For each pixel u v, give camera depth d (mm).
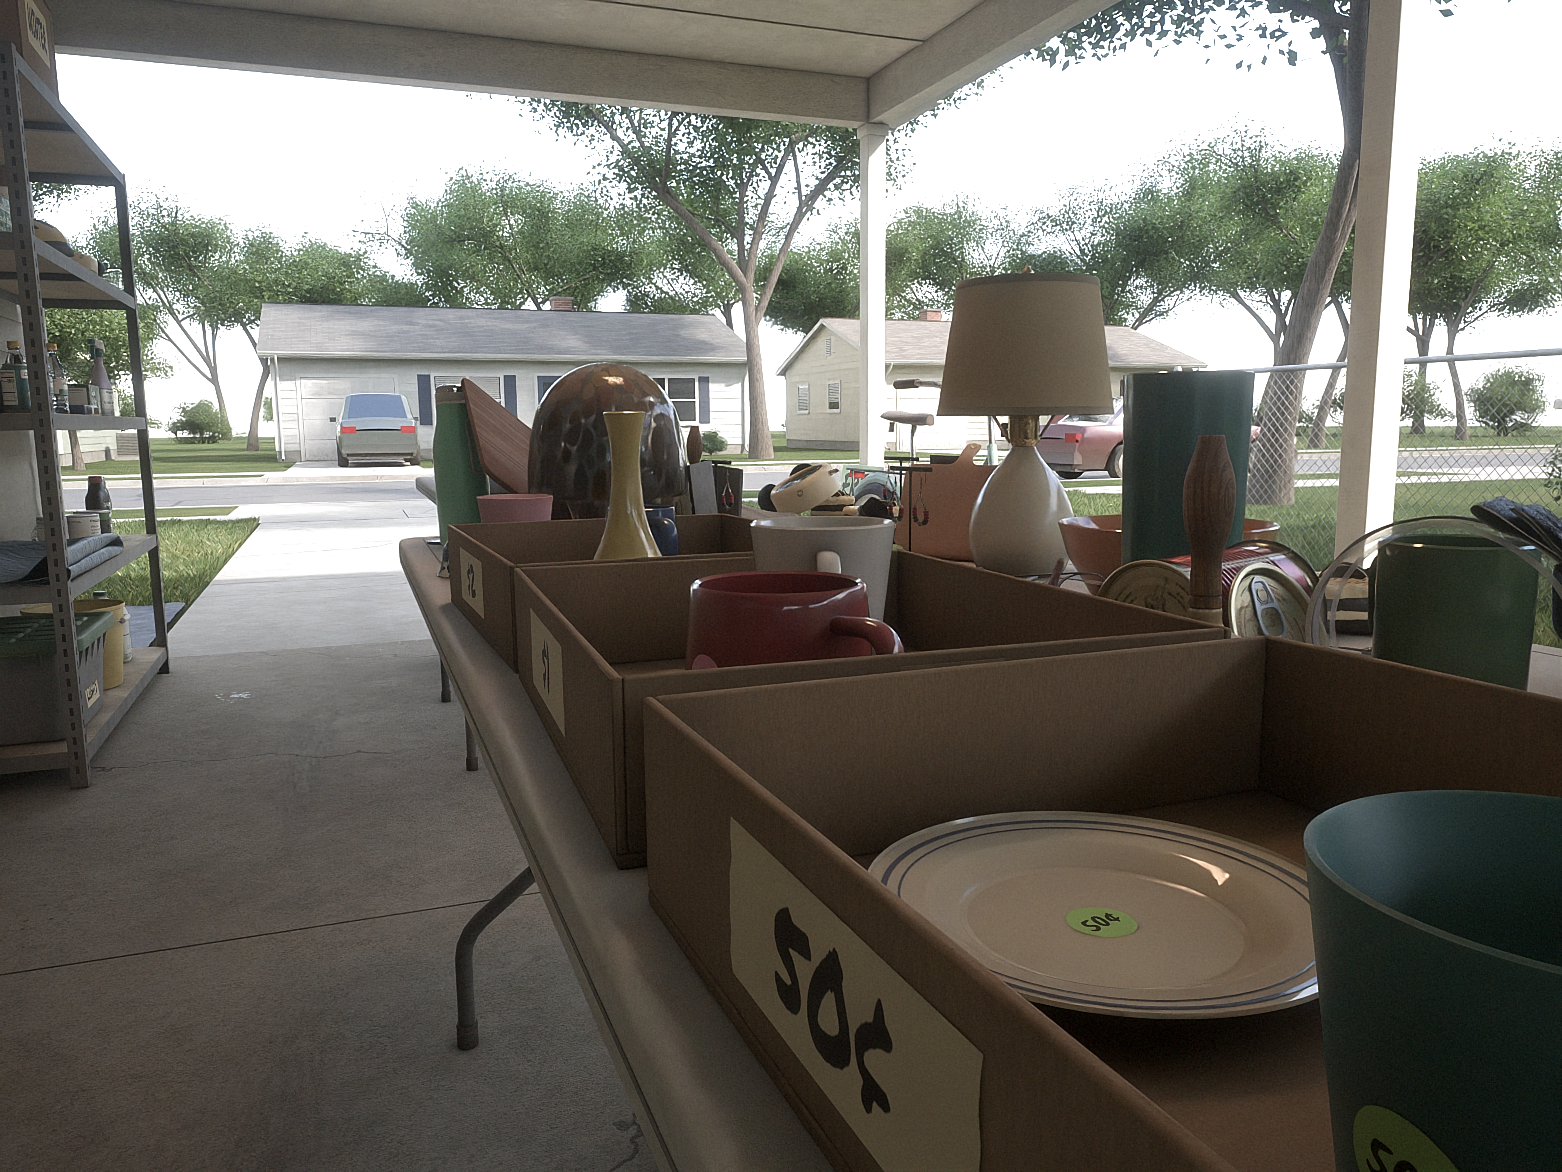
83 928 2083
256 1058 1649
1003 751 443
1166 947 339
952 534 1376
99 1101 1547
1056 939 345
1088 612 607
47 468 2771
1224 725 485
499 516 1181
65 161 3760
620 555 864
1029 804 452
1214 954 335
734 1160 261
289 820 2648
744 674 434
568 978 1880
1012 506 1209
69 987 1864
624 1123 1488
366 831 2571
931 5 4213
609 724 426
